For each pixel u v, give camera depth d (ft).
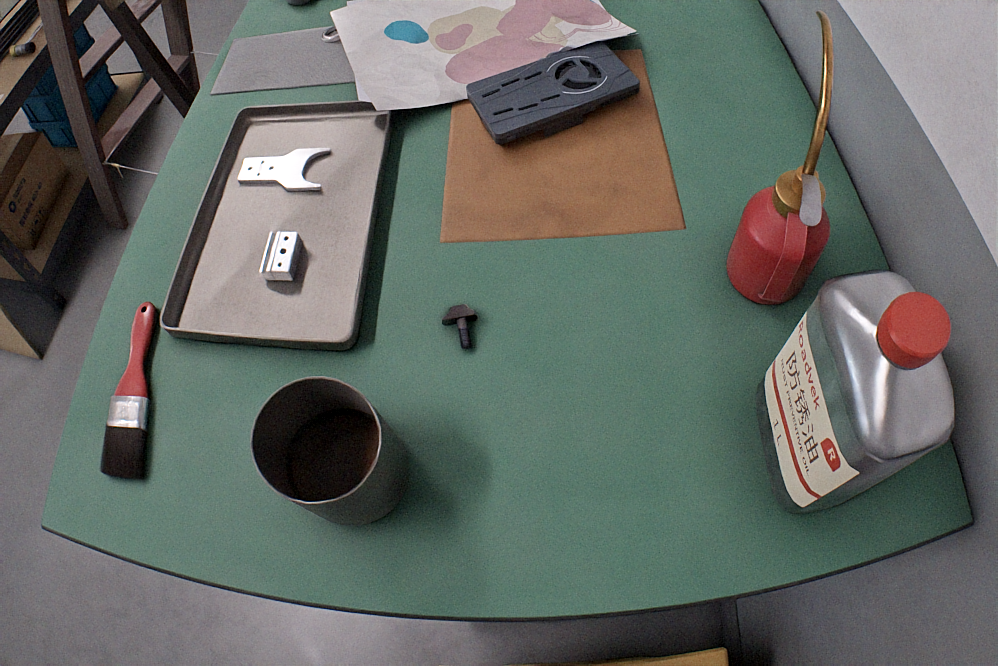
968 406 1.026
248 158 1.795
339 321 1.396
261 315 1.402
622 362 1.308
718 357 1.297
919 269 1.307
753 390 1.224
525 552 0.987
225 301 1.429
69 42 3.459
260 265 1.519
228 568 0.915
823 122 1.157
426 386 1.279
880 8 1.485
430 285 1.486
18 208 4.095
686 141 1.823
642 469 1.112
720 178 1.706
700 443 1.144
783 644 1.727
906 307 0.755
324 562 0.954
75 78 3.651
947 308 1.169
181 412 1.190
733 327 1.352
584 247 1.557
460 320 1.374
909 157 1.374
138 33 3.277
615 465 1.123
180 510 1.001
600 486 1.090
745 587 0.887
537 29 2.276
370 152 1.828
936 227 1.243
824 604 1.493
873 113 1.560
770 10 2.316
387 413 1.226
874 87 1.548
